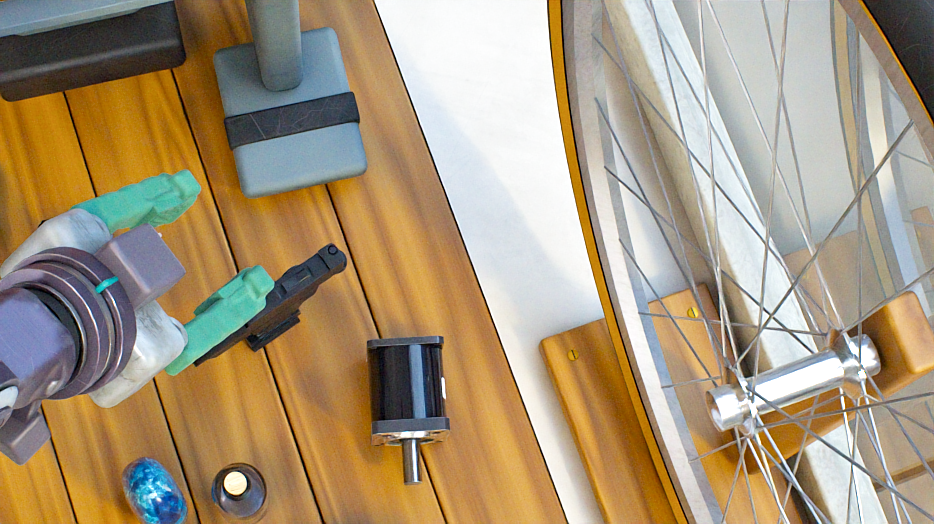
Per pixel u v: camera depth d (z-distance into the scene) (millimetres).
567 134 1155
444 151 1309
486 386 1260
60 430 1227
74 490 1216
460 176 1304
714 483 1233
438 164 1306
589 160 1144
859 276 817
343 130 1273
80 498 1215
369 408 1249
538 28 1343
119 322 751
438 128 1314
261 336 1247
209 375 1247
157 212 855
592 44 1077
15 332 717
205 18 1324
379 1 1340
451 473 1240
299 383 1250
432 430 1190
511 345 1271
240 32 1323
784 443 1122
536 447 1250
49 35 1258
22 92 1274
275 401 1245
